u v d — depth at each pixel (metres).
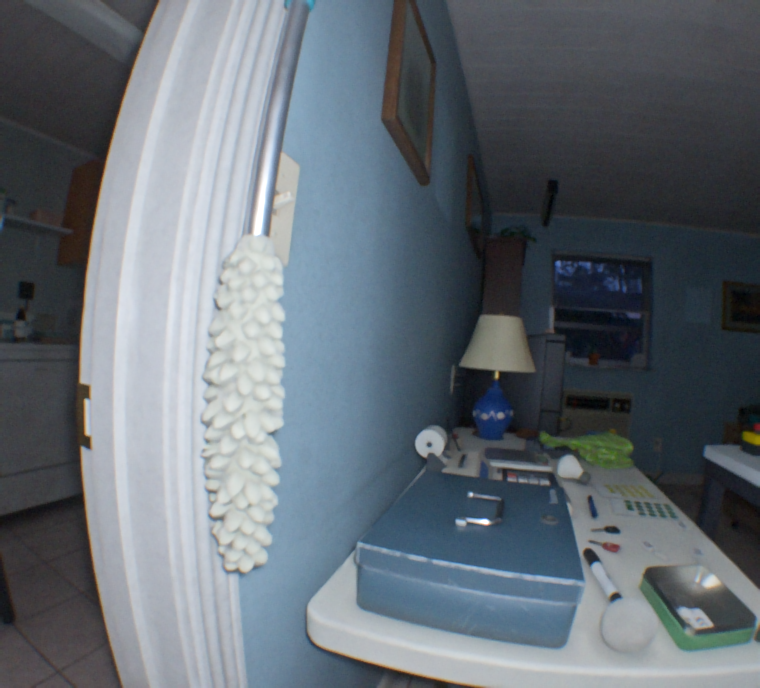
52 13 0.888
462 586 0.358
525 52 1.347
